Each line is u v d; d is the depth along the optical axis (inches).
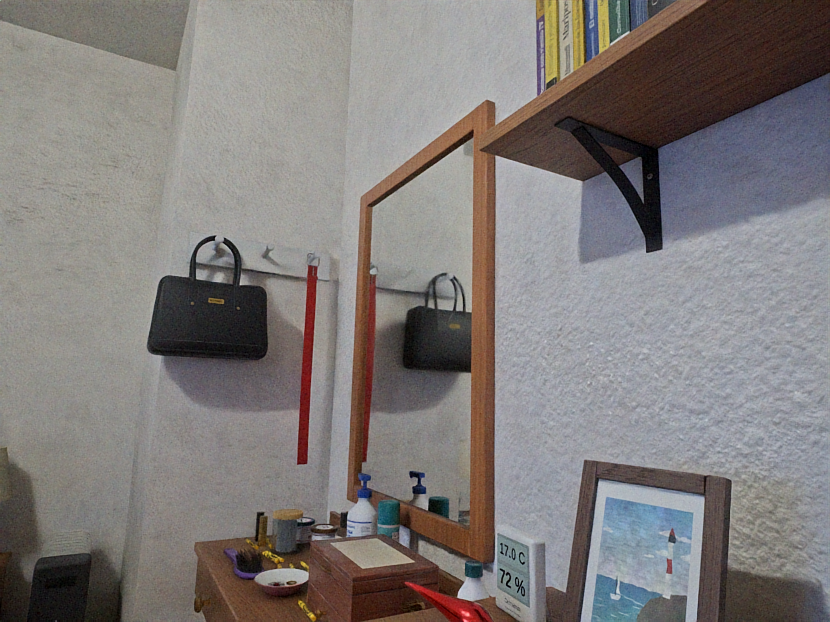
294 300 65.22
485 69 43.71
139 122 93.59
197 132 62.20
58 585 64.00
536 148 28.60
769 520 21.80
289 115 68.05
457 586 38.72
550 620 25.44
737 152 24.56
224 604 39.69
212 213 61.83
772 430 22.05
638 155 28.81
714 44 19.99
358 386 57.49
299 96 69.06
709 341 24.79
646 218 27.54
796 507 21.00
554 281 34.14
